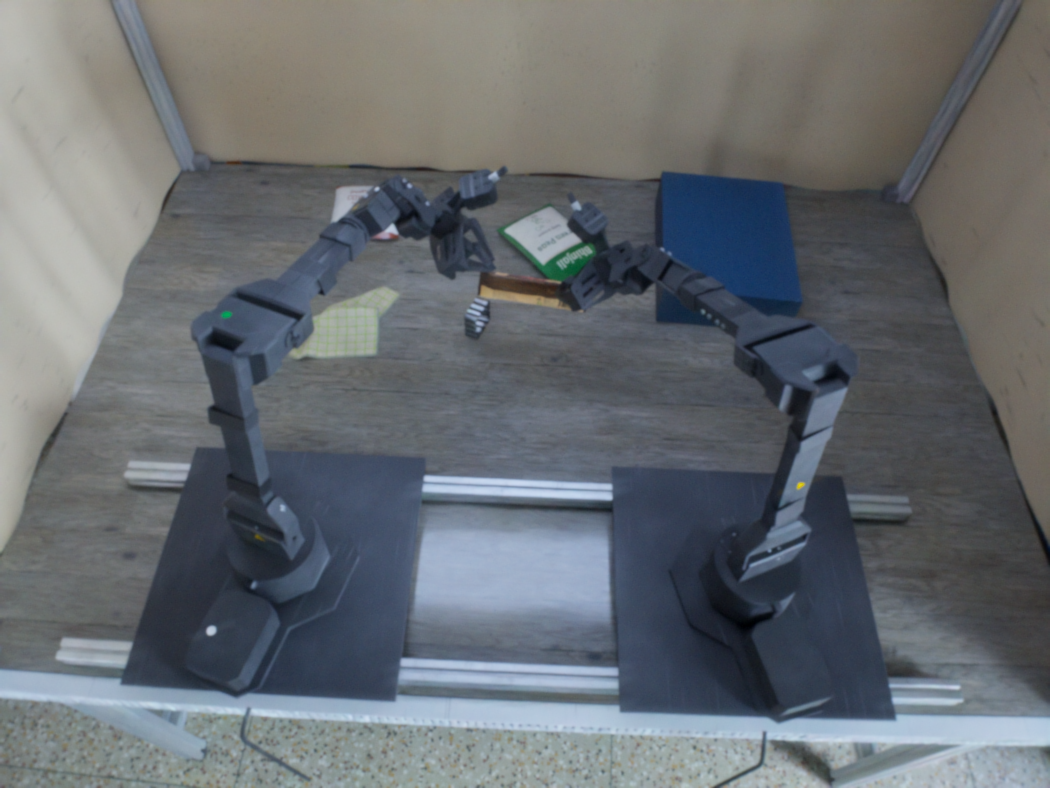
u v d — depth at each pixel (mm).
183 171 1637
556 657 1046
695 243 1405
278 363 785
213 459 1175
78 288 1292
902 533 1168
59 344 1251
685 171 1632
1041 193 1198
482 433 1258
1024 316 1237
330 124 1570
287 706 1001
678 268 972
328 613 1037
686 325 1408
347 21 1384
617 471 1180
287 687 978
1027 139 1246
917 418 1297
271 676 986
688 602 1050
